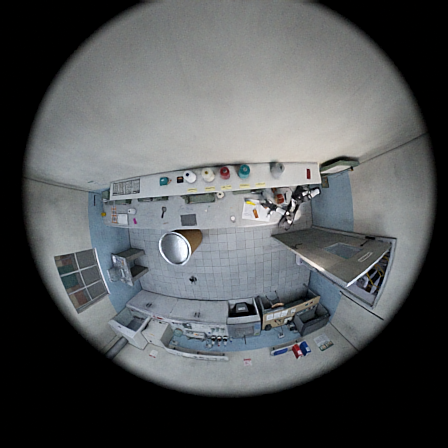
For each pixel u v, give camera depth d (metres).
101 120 0.287
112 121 0.329
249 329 1.464
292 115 0.474
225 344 1.097
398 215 0.452
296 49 0.151
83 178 0.784
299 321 1.268
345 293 1.016
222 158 0.995
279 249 2.498
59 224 0.574
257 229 2.574
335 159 1.065
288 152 0.928
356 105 0.278
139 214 1.736
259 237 2.548
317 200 2.382
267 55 0.195
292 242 1.818
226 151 0.869
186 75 0.255
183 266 2.442
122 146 0.543
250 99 0.392
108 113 0.276
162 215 1.721
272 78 0.282
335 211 1.786
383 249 0.506
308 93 0.319
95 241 1.368
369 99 0.198
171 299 2.121
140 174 1.109
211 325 1.408
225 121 0.529
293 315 1.530
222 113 0.470
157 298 2.030
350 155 0.905
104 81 0.140
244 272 2.425
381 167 0.739
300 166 1.169
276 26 0.092
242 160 1.077
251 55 0.201
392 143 0.406
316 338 0.715
